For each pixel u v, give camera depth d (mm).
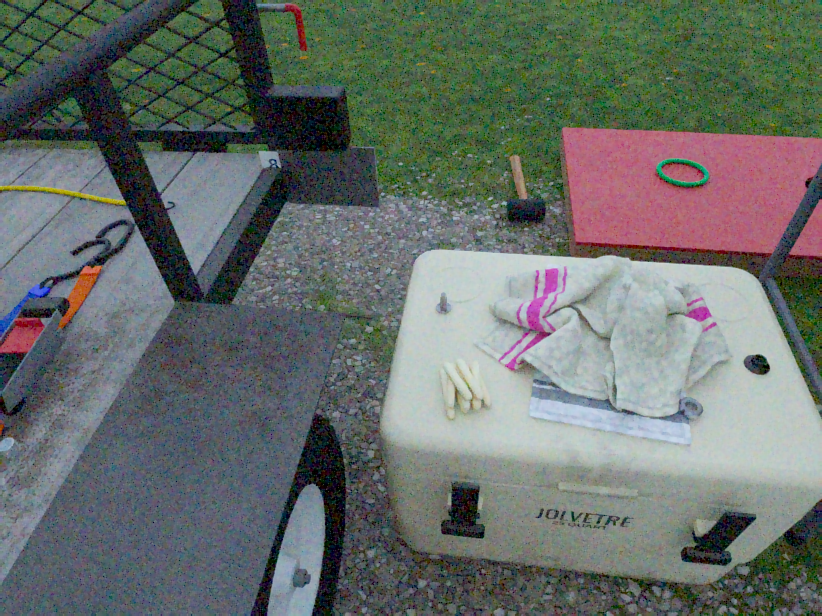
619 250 1300
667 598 797
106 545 417
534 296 730
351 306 1272
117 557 410
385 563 853
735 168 1506
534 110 1956
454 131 1868
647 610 787
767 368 646
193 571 401
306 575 646
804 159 1529
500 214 1509
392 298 1286
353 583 834
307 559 741
